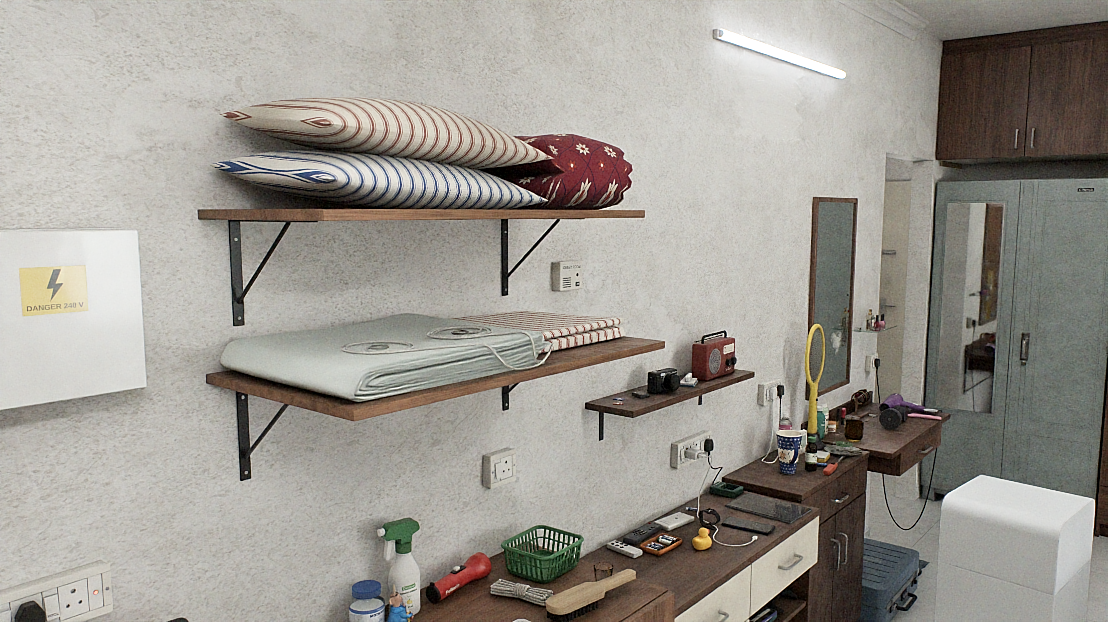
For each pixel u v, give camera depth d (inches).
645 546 98.72
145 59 55.20
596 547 100.14
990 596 108.85
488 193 61.20
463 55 77.23
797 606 113.01
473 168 63.98
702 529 99.40
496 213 60.63
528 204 65.24
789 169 134.04
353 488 71.25
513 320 76.80
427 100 74.29
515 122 83.37
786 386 139.72
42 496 52.41
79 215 52.81
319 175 50.68
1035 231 184.38
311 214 50.00
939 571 113.46
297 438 66.54
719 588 91.49
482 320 76.58
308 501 67.81
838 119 148.27
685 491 115.88
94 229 50.42
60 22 51.13
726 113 116.60
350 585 71.80
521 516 88.83
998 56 185.16
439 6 74.52
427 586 78.82
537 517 90.95
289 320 65.15
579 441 95.83
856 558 136.37
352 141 52.81
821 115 142.29
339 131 51.09
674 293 109.53
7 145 49.45
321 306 67.33
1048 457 186.82
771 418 136.07
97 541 55.21
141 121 55.31
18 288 47.16
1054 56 178.42
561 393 92.54
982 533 108.94
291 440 66.13
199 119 58.34
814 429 138.85
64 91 51.60
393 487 74.70
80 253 49.54
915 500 205.12
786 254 135.66
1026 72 182.00
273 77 62.48
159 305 57.18
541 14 85.10
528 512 89.69
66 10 51.33
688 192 110.30
